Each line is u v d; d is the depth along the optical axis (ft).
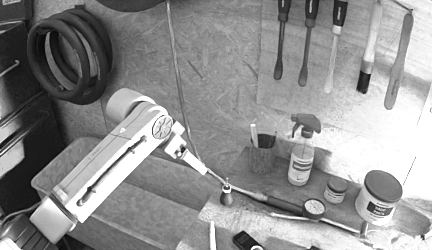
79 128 5.034
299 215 3.026
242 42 2.918
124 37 3.461
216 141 3.932
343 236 2.864
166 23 3.116
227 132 3.764
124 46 3.553
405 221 2.954
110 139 1.619
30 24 3.915
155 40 3.323
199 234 2.921
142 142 1.604
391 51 2.231
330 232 2.900
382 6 1.918
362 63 2.315
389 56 2.270
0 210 4.383
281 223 2.987
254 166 3.389
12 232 1.283
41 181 4.270
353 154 3.155
